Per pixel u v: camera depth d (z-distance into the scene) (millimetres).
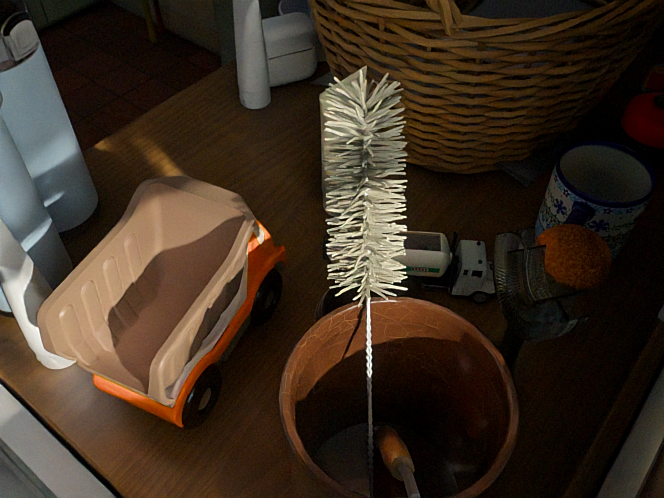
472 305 603
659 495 271
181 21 2555
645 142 728
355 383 460
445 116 629
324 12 620
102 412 528
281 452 507
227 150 747
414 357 434
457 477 477
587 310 600
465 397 420
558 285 520
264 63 755
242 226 460
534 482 493
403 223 672
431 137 664
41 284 492
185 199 487
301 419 413
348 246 375
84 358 458
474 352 386
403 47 571
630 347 574
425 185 711
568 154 619
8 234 473
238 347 570
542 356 567
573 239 509
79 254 640
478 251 581
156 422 523
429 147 734
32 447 518
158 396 414
